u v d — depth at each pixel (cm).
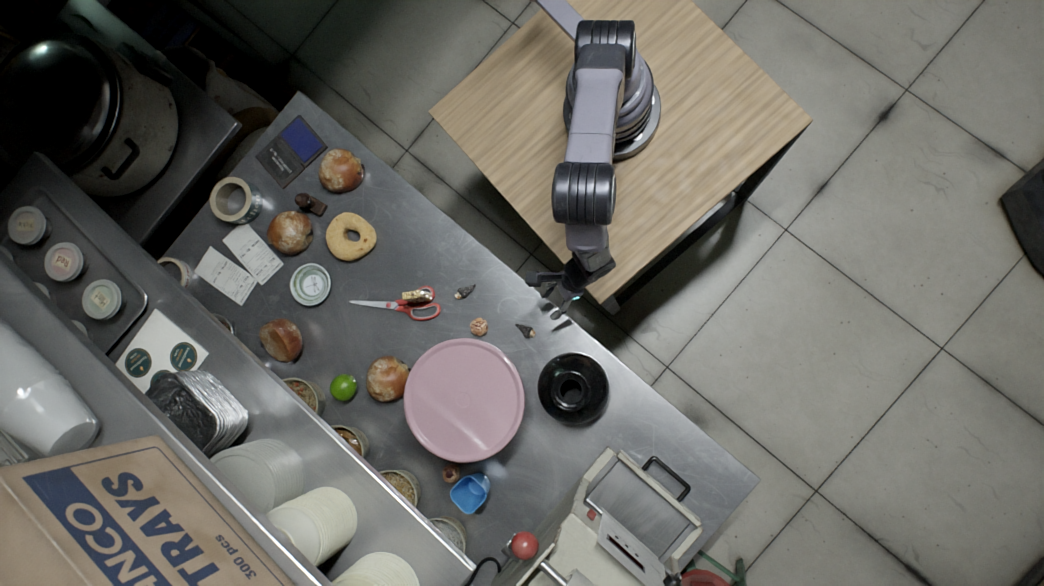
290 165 158.8
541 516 144.0
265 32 259.6
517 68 151.1
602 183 85.9
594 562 107.7
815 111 225.8
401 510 101.0
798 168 225.1
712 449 139.8
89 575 54.3
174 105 158.8
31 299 79.3
